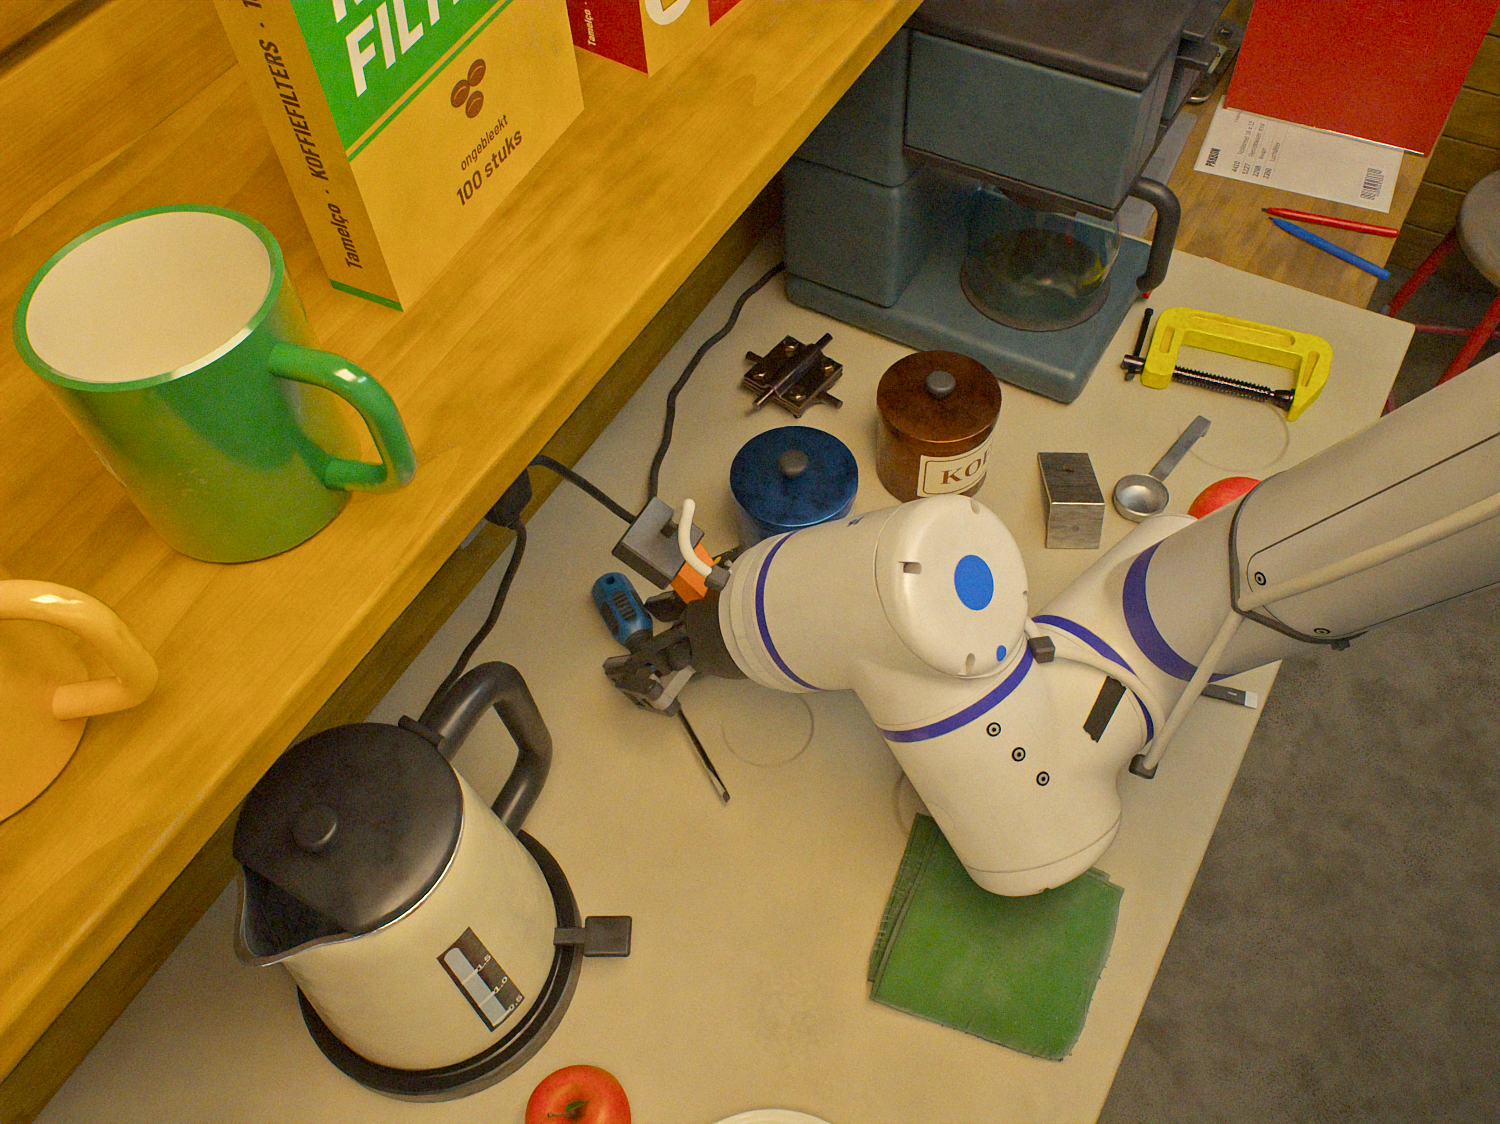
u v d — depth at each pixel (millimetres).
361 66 435
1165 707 746
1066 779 710
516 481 828
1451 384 514
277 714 404
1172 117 960
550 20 526
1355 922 1703
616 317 496
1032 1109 764
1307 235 1371
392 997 687
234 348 368
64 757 390
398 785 668
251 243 405
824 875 856
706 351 1139
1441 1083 1583
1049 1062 779
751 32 600
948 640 662
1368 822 1782
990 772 699
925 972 786
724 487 1052
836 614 694
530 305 502
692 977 822
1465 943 1679
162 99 585
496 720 939
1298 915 1713
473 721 716
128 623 425
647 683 850
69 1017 783
